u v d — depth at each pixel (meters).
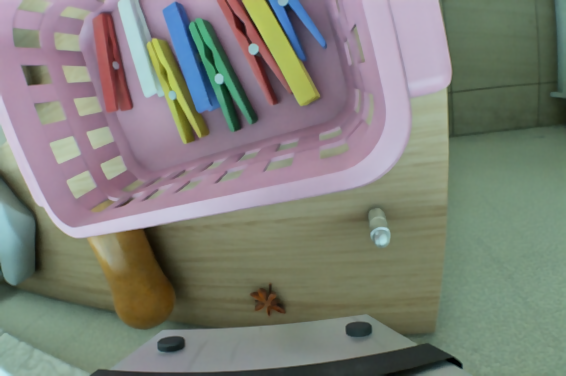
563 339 0.154
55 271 0.322
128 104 0.176
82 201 0.155
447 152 0.147
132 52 0.149
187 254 0.230
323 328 0.059
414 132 0.147
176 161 0.190
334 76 0.143
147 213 0.114
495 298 0.219
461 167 0.553
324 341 0.050
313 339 0.052
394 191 0.164
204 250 0.223
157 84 0.164
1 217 0.240
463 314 0.215
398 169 0.158
